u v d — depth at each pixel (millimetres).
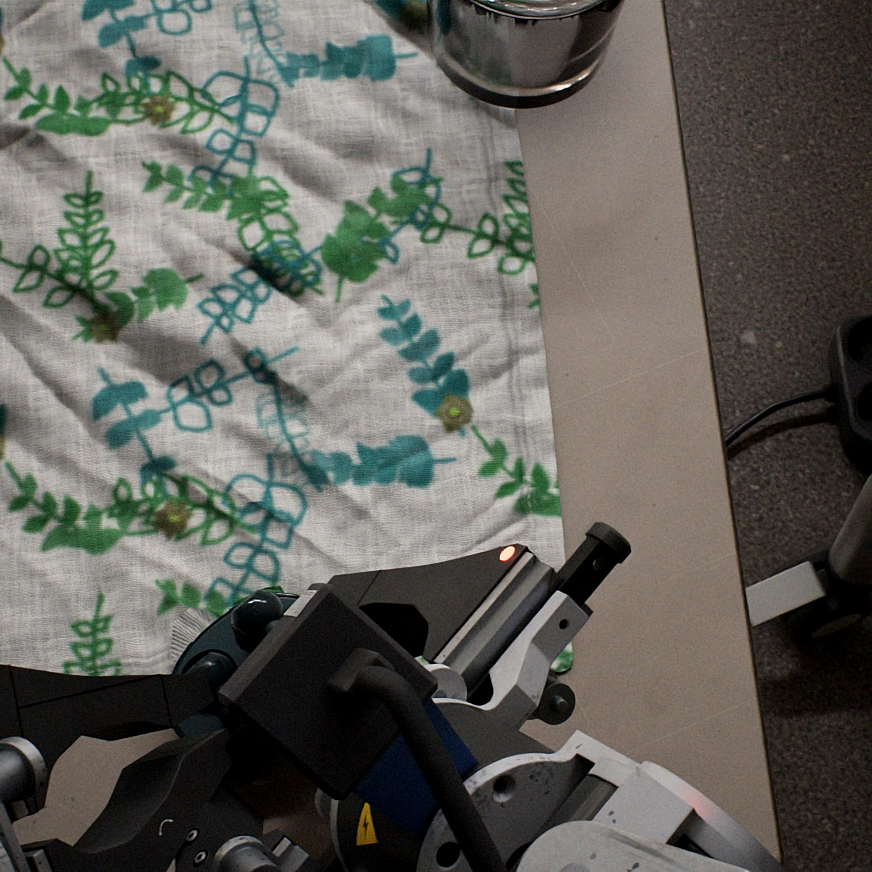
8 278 718
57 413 699
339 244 721
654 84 744
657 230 723
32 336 710
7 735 546
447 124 738
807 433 1467
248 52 750
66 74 747
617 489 688
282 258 719
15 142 738
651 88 744
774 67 1576
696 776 653
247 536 682
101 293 715
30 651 669
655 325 710
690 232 722
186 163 733
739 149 1550
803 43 1583
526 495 686
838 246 1520
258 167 733
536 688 556
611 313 712
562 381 703
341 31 752
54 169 733
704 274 1513
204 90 744
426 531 682
